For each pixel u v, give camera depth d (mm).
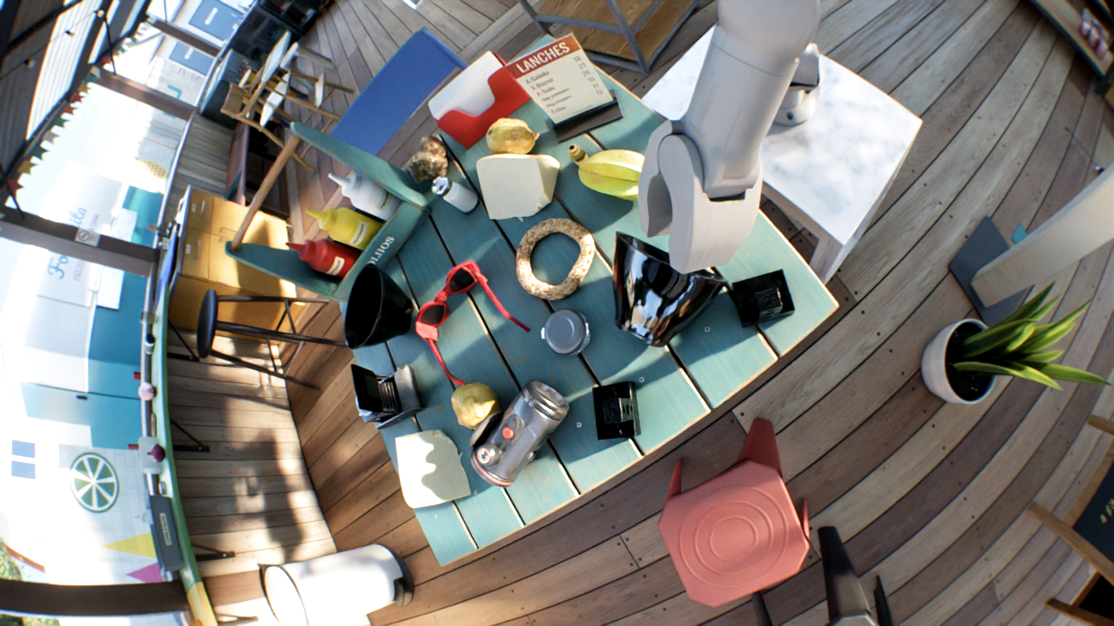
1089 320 398
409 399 627
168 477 1024
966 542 610
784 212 1082
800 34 168
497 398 584
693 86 604
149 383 1258
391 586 1474
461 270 599
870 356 905
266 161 3243
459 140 669
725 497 665
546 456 534
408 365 656
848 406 919
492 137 586
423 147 650
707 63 231
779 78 206
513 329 588
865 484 849
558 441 529
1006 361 423
